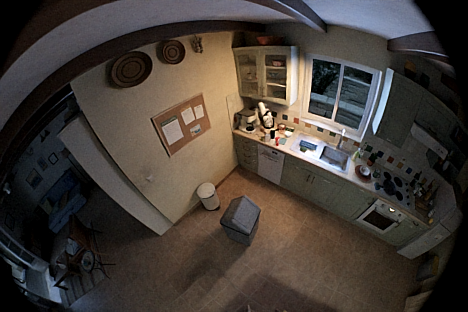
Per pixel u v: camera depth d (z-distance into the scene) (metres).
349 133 1.601
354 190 1.337
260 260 1.655
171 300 1.307
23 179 1.253
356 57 0.909
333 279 1.168
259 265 1.605
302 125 2.024
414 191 0.778
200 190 2.151
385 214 1.015
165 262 1.757
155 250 1.908
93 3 0.075
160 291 1.403
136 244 1.987
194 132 1.800
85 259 1.179
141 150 1.366
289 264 1.524
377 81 0.924
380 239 1.240
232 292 1.377
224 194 2.569
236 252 1.796
